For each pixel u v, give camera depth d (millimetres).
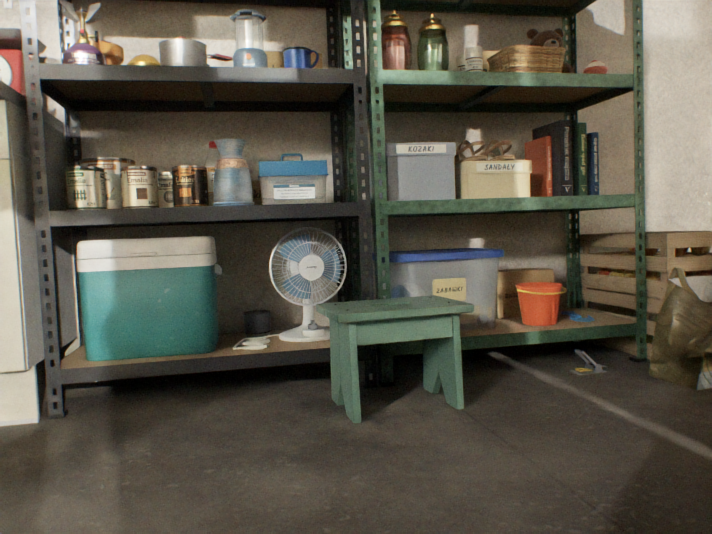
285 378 1889
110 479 1143
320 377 1884
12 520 988
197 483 1108
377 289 1734
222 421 1474
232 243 2048
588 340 2261
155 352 1665
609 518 916
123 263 1632
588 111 2308
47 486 1121
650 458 1140
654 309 1893
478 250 1865
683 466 1098
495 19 2209
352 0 1666
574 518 920
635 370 1815
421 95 2010
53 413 1554
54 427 1480
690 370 1615
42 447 1337
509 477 1080
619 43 2322
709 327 1637
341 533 903
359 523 932
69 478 1155
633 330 1910
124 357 1651
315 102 2046
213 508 1003
